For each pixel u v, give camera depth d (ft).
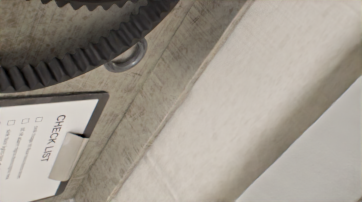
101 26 1.188
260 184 1.073
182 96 1.434
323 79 1.095
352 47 1.035
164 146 1.570
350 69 1.041
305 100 1.136
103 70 1.356
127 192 1.754
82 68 1.173
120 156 1.696
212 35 1.308
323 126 0.940
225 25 1.268
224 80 1.343
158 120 1.513
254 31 1.250
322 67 1.096
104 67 1.347
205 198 1.425
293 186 1.003
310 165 0.968
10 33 1.010
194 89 1.443
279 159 1.029
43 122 1.356
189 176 1.478
